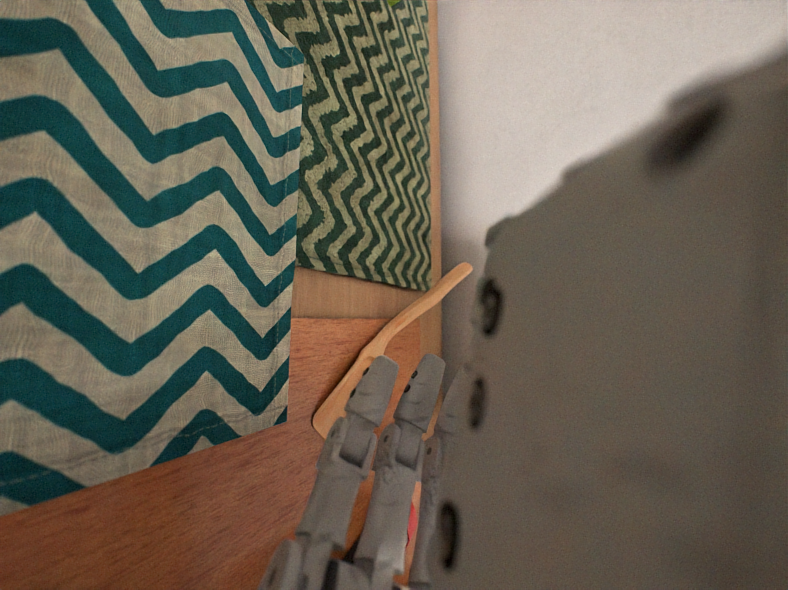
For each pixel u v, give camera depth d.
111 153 0.102
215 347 0.130
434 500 0.103
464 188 0.374
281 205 0.161
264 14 0.158
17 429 0.082
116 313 0.102
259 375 0.147
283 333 0.160
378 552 0.083
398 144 0.275
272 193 0.156
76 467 0.092
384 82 0.259
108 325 0.100
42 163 0.088
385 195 0.252
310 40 0.186
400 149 0.278
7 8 0.083
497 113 0.359
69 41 0.093
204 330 0.126
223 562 0.129
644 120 0.281
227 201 0.136
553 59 0.330
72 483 0.091
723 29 0.255
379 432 0.232
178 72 0.121
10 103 0.083
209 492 0.126
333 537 0.079
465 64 0.387
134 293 0.107
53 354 0.089
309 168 0.181
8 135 0.082
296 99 0.173
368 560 0.084
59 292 0.091
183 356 0.119
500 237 0.057
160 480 0.111
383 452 0.107
